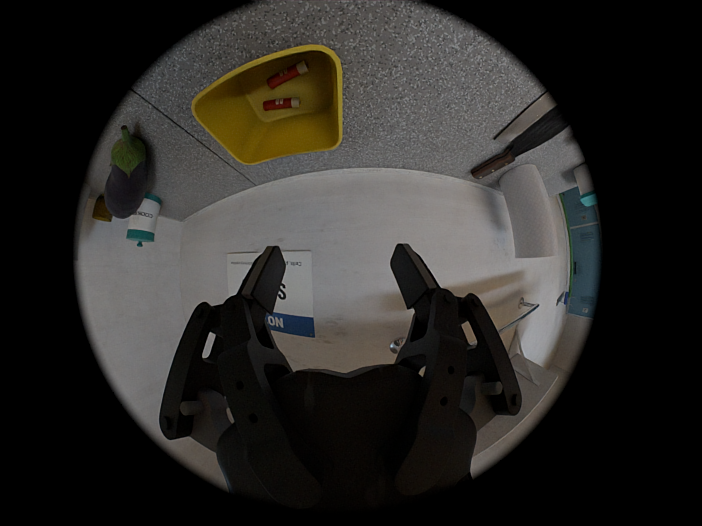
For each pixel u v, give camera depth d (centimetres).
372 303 23.4
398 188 24.4
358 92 8.2
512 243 18.1
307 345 24.2
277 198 27.8
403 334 21.9
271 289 6.0
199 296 30.2
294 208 26.9
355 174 25.8
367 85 7.1
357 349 22.8
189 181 16.5
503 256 18.7
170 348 18.5
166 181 11.9
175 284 31.1
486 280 19.5
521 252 11.3
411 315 22.1
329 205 25.9
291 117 11.0
